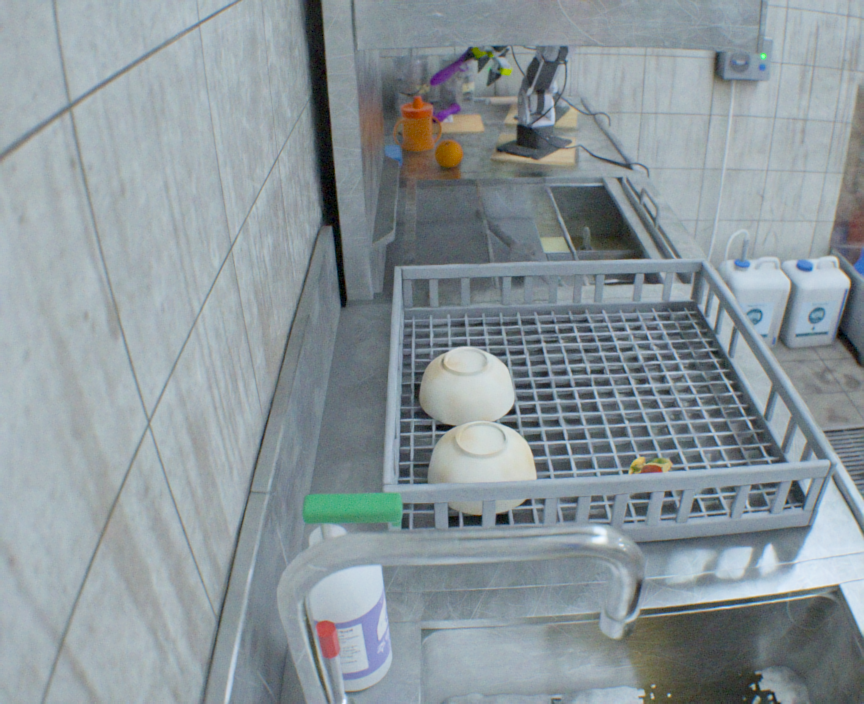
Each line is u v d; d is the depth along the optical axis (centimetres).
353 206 119.4
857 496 82.9
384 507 56.8
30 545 29.0
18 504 28.4
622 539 42.6
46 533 30.6
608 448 94.7
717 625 75.6
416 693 65.8
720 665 79.9
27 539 28.8
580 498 76.8
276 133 86.0
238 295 68.0
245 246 70.9
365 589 60.0
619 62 234.4
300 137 102.5
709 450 91.7
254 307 74.1
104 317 38.7
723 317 121.1
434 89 238.6
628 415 98.9
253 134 74.4
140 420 43.3
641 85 238.6
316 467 93.0
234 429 64.9
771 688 79.0
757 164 253.9
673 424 96.4
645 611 73.5
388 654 66.8
